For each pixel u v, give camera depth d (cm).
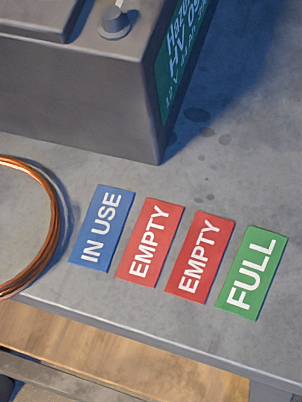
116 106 63.6
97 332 117.6
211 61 75.8
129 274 66.4
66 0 58.1
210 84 74.6
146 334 64.2
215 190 69.5
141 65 57.6
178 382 113.0
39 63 61.4
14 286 65.6
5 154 73.4
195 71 75.5
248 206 68.4
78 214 69.7
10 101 68.3
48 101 66.3
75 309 65.7
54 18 57.5
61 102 65.8
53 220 66.8
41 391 149.6
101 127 67.5
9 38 59.6
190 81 75.0
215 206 68.7
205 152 71.3
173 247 67.4
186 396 111.9
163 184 70.3
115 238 68.0
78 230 69.0
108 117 65.6
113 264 67.2
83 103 64.8
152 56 59.5
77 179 71.4
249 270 65.4
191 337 63.6
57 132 70.8
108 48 57.9
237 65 75.3
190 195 69.5
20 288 66.6
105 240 68.0
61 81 62.8
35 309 120.3
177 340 63.6
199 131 72.4
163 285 65.9
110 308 65.4
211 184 69.8
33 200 70.9
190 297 64.9
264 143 71.1
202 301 64.6
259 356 62.4
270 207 68.2
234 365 62.5
